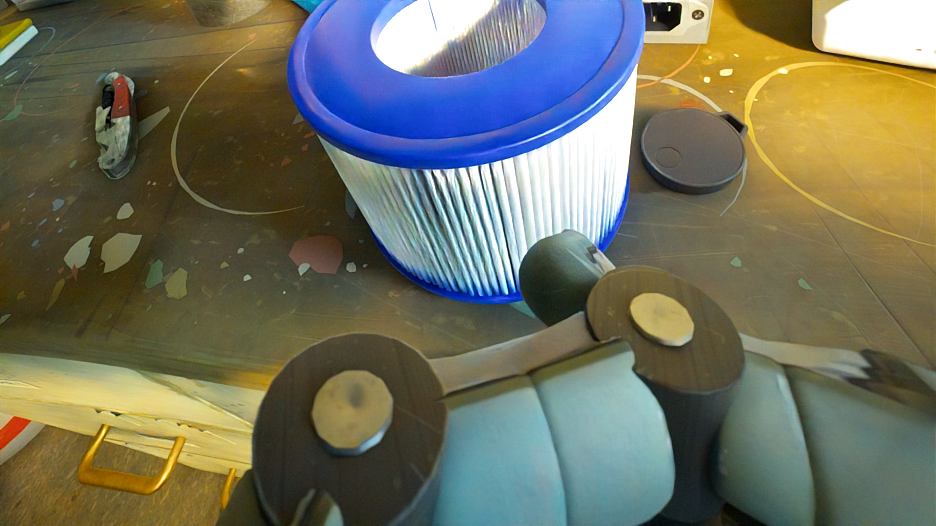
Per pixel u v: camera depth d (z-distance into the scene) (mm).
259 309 149
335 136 104
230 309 151
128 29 388
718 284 121
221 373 143
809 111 159
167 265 172
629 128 124
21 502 809
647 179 157
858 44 165
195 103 267
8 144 277
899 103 152
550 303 66
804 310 111
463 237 113
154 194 209
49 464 842
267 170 208
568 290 65
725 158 145
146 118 265
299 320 143
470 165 92
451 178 97
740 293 118
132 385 238
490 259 119
